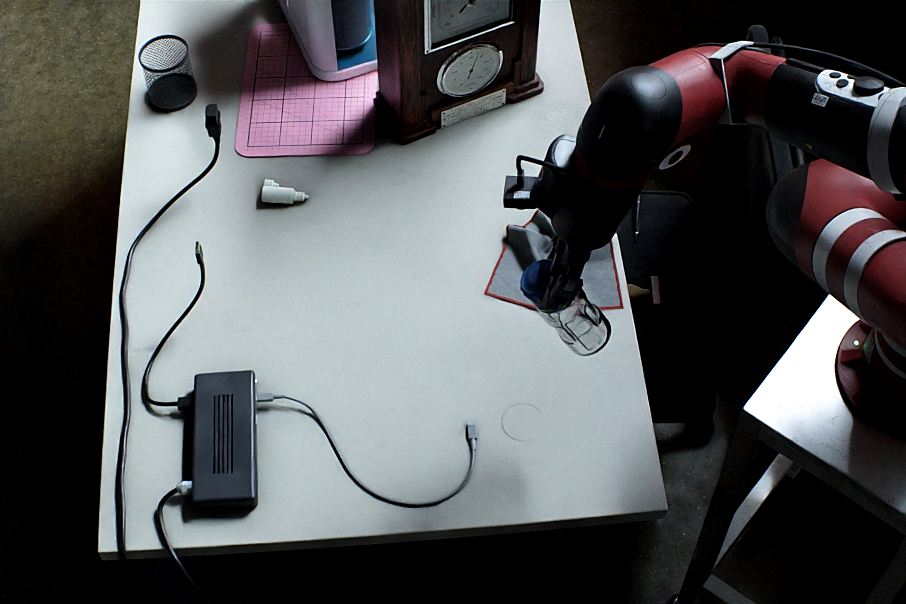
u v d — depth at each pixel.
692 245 2.336
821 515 2.530
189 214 2.024
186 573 1.695
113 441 1.801
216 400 1.802
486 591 1.964
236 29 2.254
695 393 2.163
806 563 2.473
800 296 2.826
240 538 1.718
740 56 1.370
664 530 2.521
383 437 1.802
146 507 1.743
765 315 1.946
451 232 1.998
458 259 1.969
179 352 1.882
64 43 3.301
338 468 1.776
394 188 2.047
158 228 2.010
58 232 2.950
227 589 1.887
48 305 2.836
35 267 2.895
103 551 1.707
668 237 2.334
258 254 1.979
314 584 1.893
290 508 1.742
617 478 1.762
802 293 2.830
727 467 1.914
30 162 3.072
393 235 1.996
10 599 2.444
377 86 2.170
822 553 2.484
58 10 3.374
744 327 1.992
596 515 1.732
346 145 2.094
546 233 1.992
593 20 3.311
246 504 1.728
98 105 3.172
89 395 2.706
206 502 1.718
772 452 2.612
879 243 1.364
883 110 1.231
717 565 2.277
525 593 1.983
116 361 1.875
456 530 1.726
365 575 1.880
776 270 1.856
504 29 2.017
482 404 1.829
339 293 1.937
